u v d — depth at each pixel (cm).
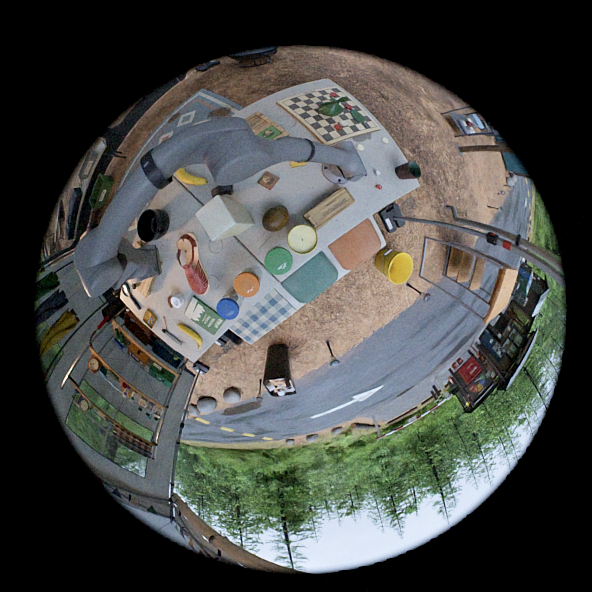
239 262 48.6
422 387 393.7
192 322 59.3
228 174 10.0
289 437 490.3
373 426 572.0
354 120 20.6
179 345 66.1
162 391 114.2
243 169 10.4
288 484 546.9
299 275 82.1
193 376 166.1
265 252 48.1
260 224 42.7
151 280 41.6
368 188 37.9
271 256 38.8
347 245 75.1
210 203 21.4
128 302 47.1
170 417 101.5
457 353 313.7
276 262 39.9
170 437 82.1
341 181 35.6
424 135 43.2
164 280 46.6
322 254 77.6
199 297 53.4
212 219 23.3
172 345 65.7
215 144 6.7
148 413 66.0
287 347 168.2
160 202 29.8
